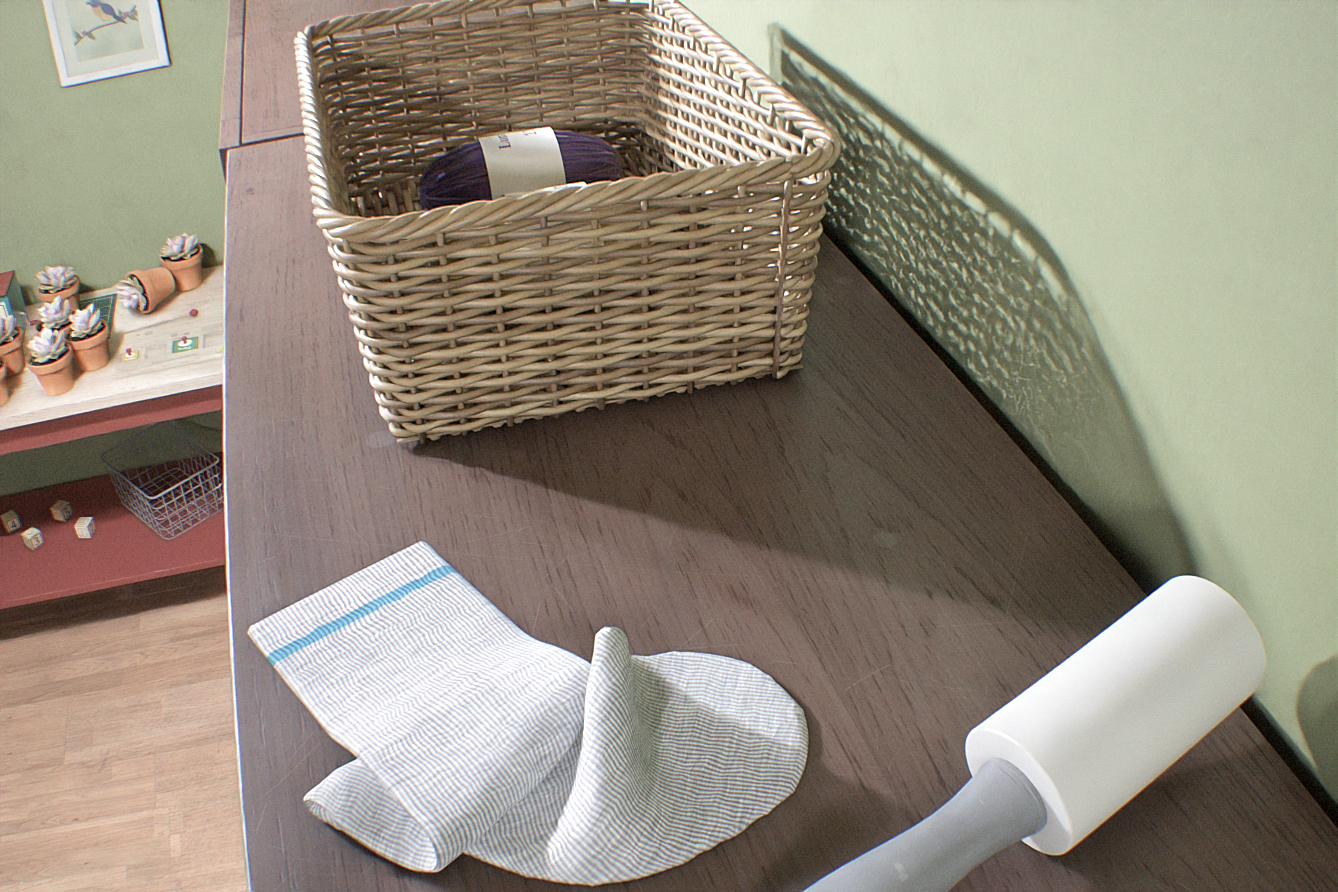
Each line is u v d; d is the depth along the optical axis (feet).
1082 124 1.725
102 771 8.967
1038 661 1.619
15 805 8.655
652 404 2.123
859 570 1.775
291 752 1.517
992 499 1.897
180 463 11.077
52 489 10.798
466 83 2.780
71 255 9.902
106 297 9.960
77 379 8.932
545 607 1.728
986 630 1.670
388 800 1.417
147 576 9.860
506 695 1.516
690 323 2.035
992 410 2.187
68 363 8.665
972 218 2.110
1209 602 1.379
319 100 2.215
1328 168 1.268
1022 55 1.834
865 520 1.864
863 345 2.263
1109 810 1.297
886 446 2.013
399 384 1.945
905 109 2.261
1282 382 1.426
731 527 1.859
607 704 1.432
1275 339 1.423
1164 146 1.552
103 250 9.976
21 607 10.475
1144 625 1.377
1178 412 1.652
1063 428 1.963
